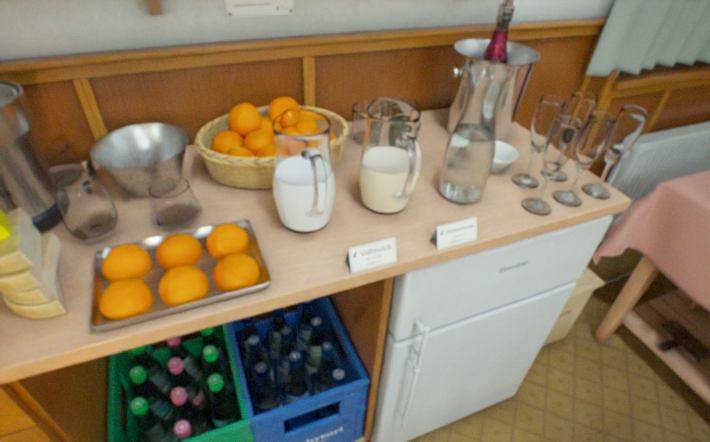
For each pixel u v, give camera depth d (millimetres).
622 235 1381
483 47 1083
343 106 1139
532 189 933
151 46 881
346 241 772
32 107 858
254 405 1197
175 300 626
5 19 758
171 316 625
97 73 853
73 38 818
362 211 843
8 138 643
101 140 842
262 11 920
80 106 892
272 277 695
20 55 801
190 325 630
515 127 1172
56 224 774
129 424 1080
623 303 1562
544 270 982
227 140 905
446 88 1232
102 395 970
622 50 1362
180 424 974
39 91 845
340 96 1117
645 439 1414
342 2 976
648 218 1358
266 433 1024
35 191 719
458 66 994
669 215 1289
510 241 828
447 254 772
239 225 781
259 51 952
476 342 1080
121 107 925
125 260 661
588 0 1238
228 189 883
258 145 902
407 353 971
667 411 1495
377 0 1004
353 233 790
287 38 957
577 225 924
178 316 626
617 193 936
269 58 970
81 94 865
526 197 907
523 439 1402
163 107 960
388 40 1055
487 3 1119
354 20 1013
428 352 1009
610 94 1503
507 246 861
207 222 797
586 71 1392
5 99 685
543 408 1490
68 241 740
